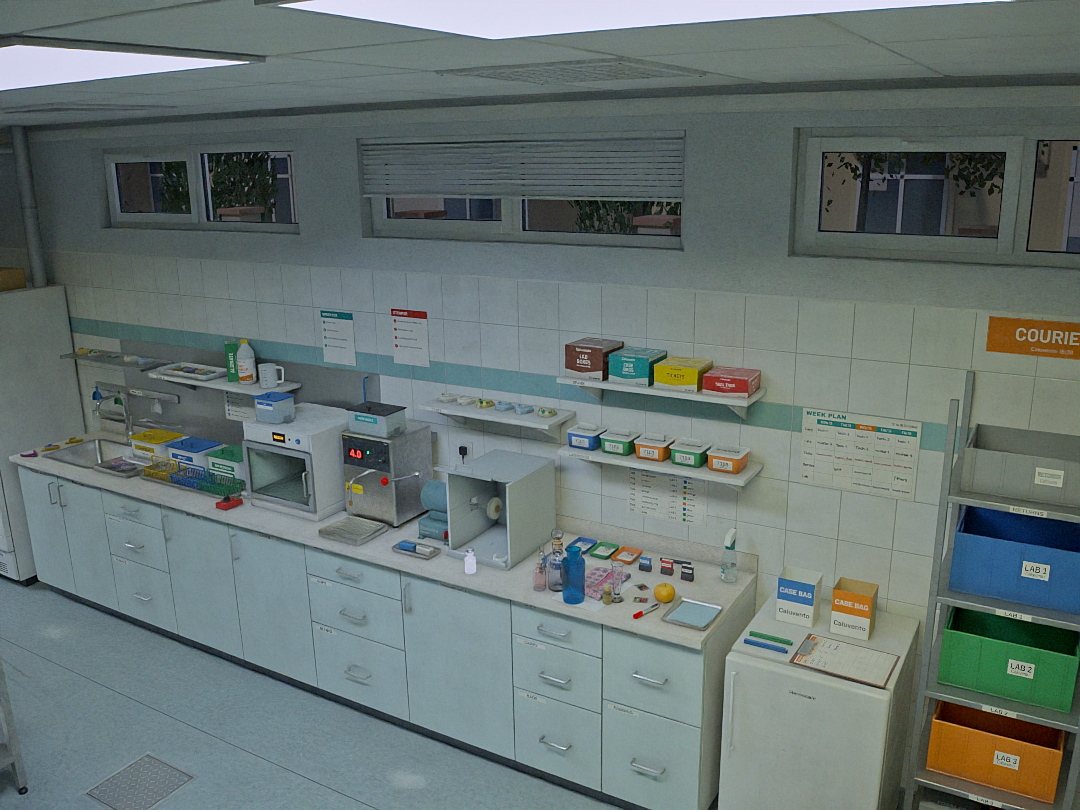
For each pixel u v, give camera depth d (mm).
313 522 4243
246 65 2251
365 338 4446
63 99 3253
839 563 3495
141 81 2616
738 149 3322
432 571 3731
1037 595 2796
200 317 5024
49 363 5564
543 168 3776
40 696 4457
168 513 4624
